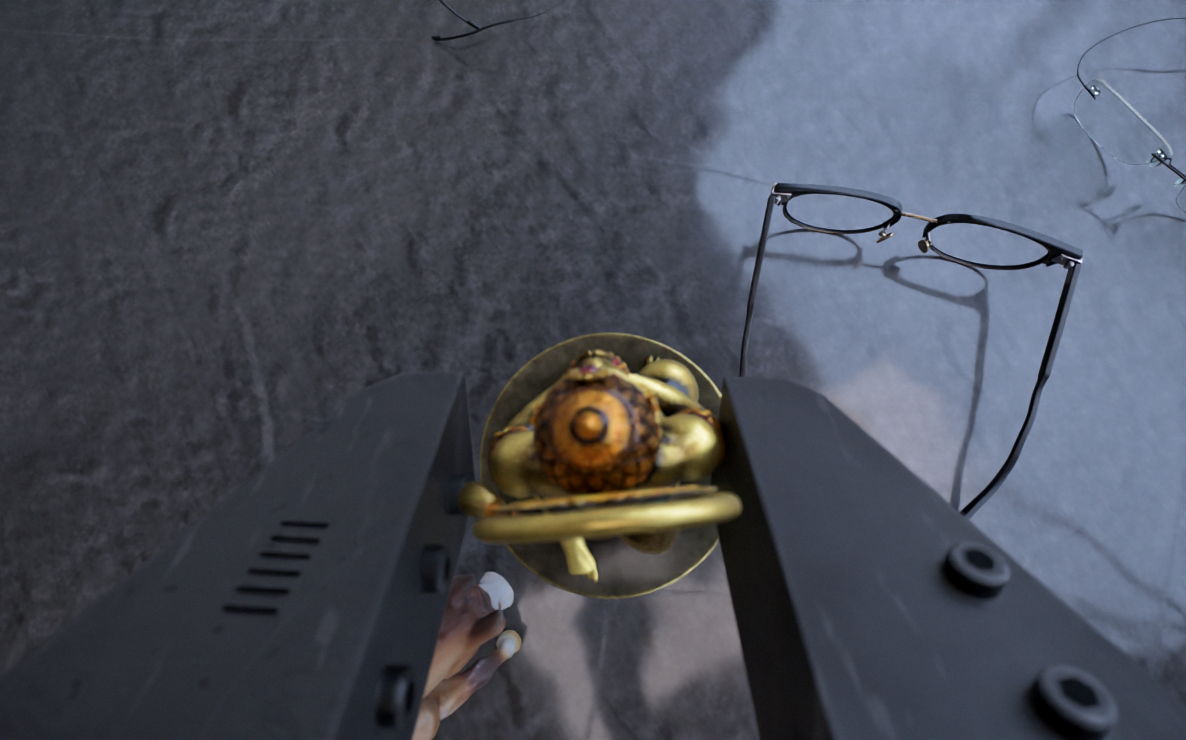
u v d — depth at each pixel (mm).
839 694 59
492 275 348
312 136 370
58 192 369
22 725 56
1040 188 347
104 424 338
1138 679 61
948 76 363
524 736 299
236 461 331
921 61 366
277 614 66
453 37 367
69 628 64
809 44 371
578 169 359
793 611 67
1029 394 323
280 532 75
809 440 91
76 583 321
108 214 364
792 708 67
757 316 337
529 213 355
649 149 360
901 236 344
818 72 367
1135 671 61
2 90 385
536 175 359
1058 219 342
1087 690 56
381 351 341
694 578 311
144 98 380
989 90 360
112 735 55
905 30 370
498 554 317
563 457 68
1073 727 55
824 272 341
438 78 375
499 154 363
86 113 379
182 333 347
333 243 355
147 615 66
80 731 55
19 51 390
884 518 78
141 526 326
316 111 374
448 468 96
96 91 382
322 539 74
